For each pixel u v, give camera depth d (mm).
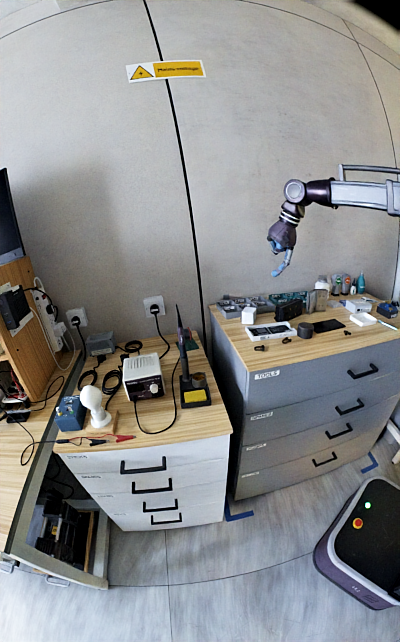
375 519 529
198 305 1051
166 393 734
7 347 657
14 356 689
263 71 478
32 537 925
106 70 489
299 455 846
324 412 719
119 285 989
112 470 645
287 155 706
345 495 857
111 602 641
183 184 790
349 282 887
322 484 964
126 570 787
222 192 807
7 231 665
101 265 940
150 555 849
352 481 905
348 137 602
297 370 612
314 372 621
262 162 733
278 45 356
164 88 561
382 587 276
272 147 693
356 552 459
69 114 593
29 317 726
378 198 293
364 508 593
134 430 620
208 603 606
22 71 407
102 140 676
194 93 575
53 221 828
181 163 745
